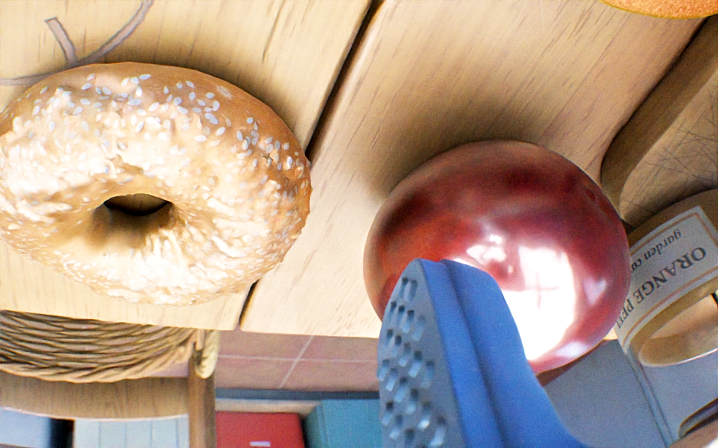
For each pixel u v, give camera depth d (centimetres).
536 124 15.3
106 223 14.2
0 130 10.4
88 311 19.6
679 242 15.0
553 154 12.7
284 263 18.9
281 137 12.5
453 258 11.2
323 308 21.7
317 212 17.0
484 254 10.9
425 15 12.0
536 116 15.0
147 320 20.7
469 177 11.8
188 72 11.2
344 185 16.2
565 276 10.8
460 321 5.5
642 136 14.8
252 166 11.9
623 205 16.6
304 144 14.7
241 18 11.3
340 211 17.1
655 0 9.4
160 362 52.6
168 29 11.2
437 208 11.8
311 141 15.3
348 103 13.8
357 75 13.1
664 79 14.1
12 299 18.3
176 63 12.0
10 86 11.4
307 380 206.2
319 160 15.3
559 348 11.5
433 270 6.5
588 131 15.8
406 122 14.6
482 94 14.1
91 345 55.2
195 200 12.1
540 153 12.4
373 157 15.5
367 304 21.9
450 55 13.0
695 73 12.9
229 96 11.6
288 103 13.5
